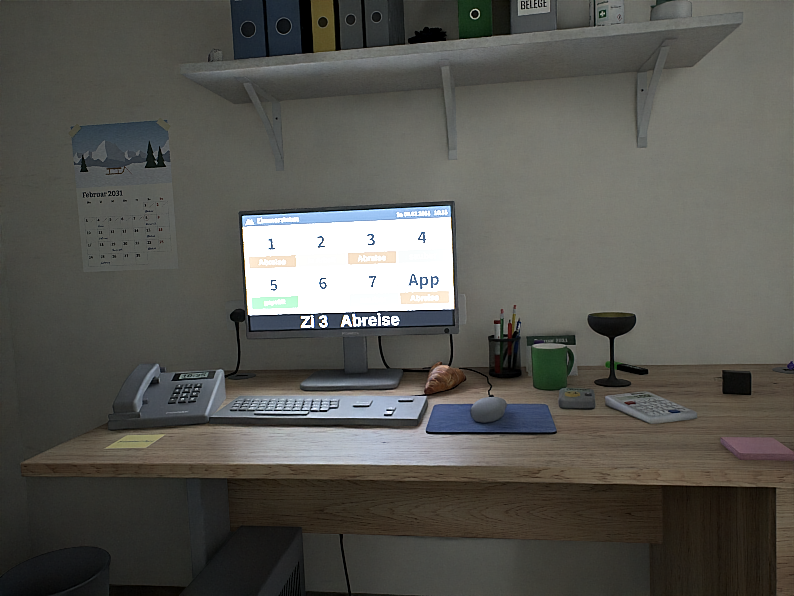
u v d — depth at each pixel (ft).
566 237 5.219
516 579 5.547
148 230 5.751
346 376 5.014
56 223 5.884
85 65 5.700
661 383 4.522
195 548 4.875
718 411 3.749
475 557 5.584
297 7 4.406
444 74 4.644
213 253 5.685
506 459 3.058
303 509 5.208
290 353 5.665
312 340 5.623
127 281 5.833
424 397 4.104
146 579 6.084
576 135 5.134
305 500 5.198
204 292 5.732
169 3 5.534
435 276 4.820
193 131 5.608
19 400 6.110
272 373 5.507
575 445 3.227
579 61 4.656
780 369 4.802
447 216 4.769
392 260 4.845
